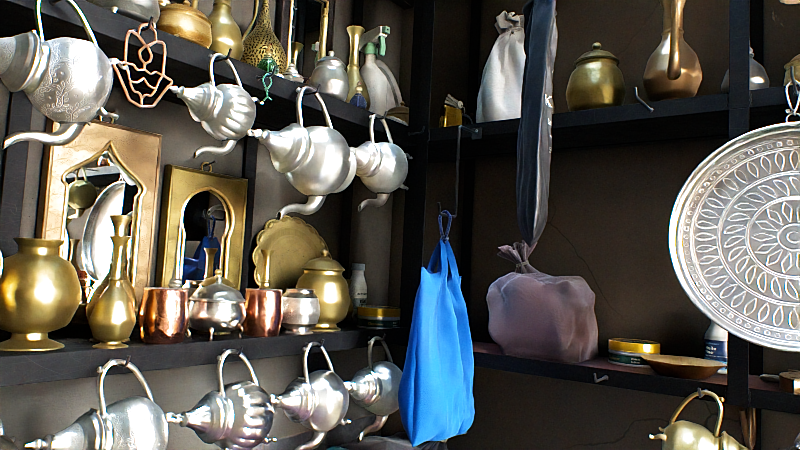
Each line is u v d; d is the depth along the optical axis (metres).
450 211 1.583
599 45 1.244
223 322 0.970
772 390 0.976
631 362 1.180
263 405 0.925
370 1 1.625
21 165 0.922
